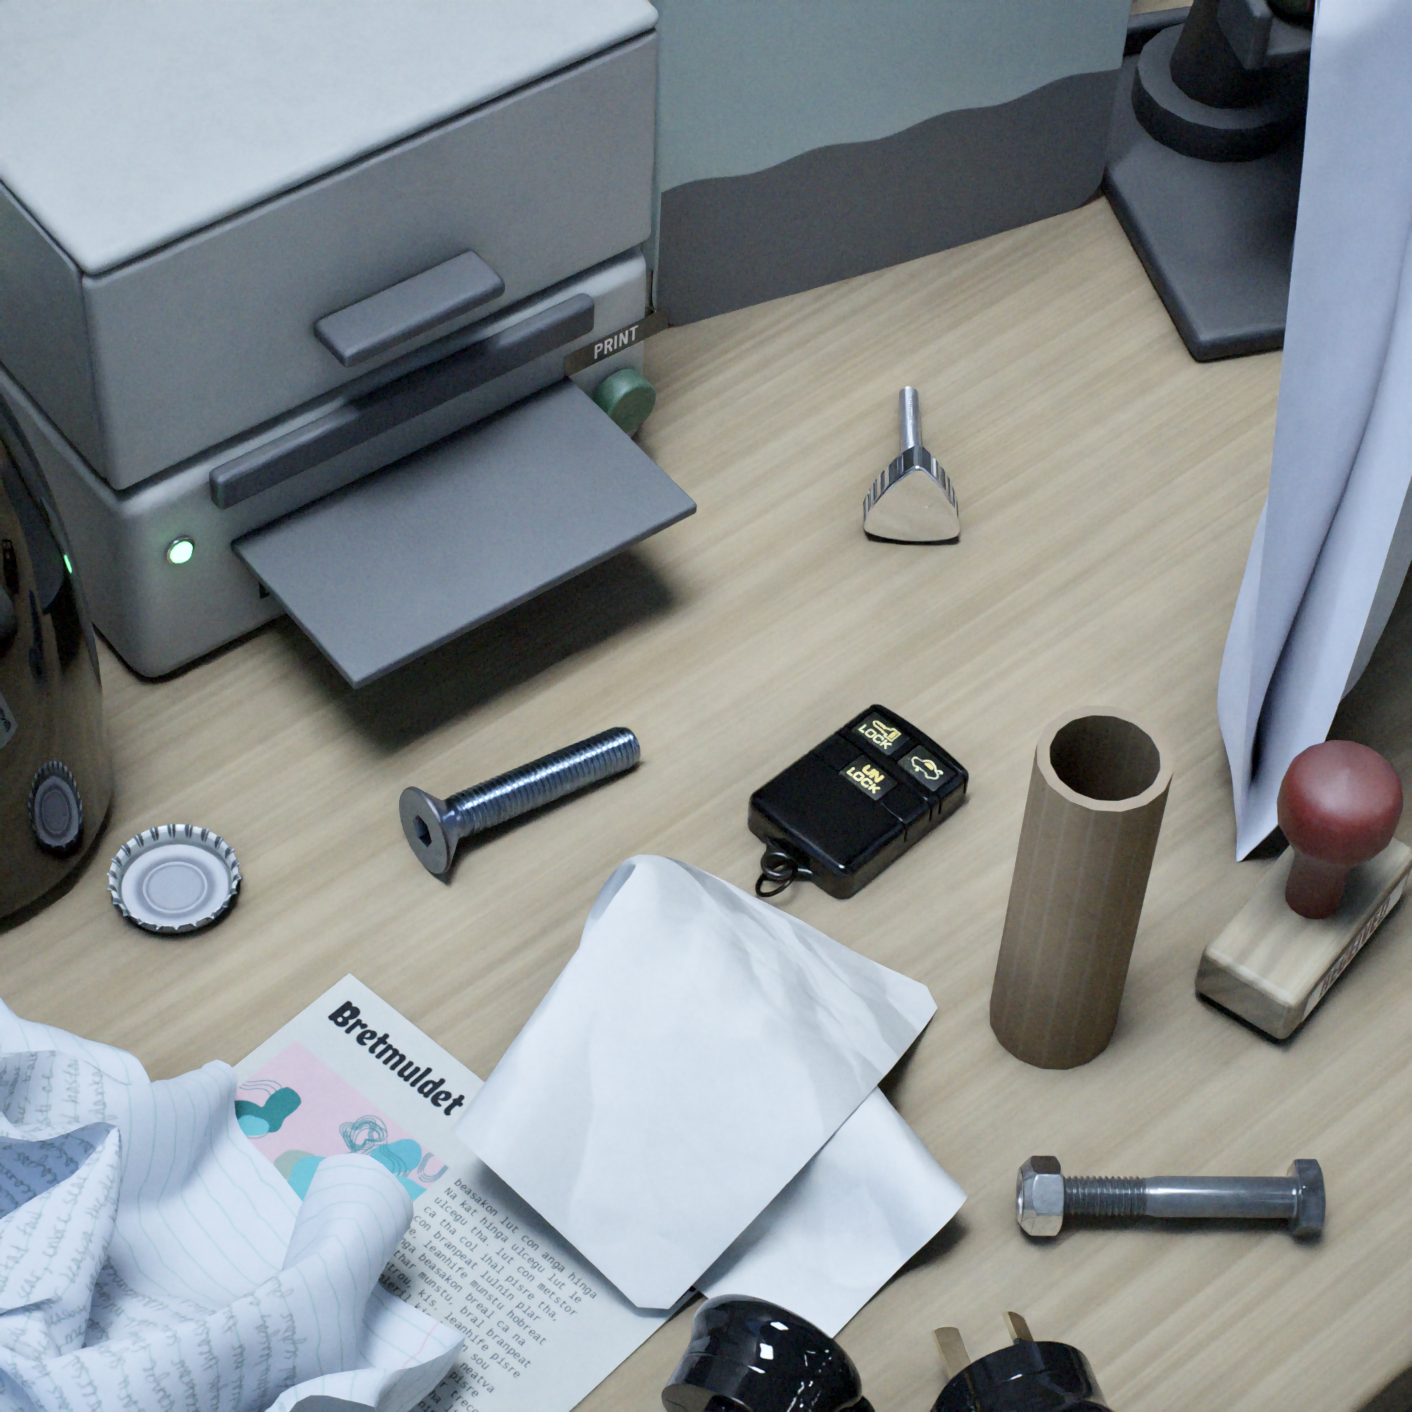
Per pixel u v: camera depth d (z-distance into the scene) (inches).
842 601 38.01
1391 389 31.57
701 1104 31.96
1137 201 41.93
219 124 33.48
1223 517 39.06
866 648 37.57
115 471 34.27
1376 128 29.36
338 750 36.36
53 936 34.65
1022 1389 30.00
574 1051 32.01
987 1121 33.63
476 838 35.67
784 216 40.14
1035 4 39.42
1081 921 32.20
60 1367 28.74
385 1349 31.37
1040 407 40.11
